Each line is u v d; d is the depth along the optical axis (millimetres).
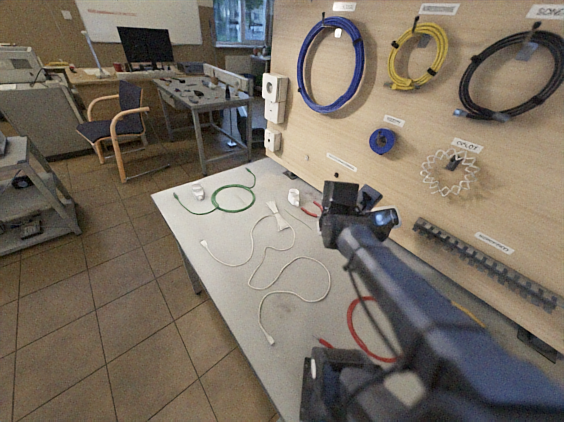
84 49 3193
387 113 560
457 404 101
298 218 790
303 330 501
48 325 1141
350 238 294
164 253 1536
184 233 695
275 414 949
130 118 2166
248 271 607
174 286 1356
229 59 4474
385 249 261
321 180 835
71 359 1039
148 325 1177
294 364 449
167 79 2439
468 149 461
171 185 2147
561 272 422
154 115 2678
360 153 663
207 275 588
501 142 419
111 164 2351
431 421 113
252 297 551
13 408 902
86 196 1929
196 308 1265
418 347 149
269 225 751
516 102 386
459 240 535
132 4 3238
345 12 548
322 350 343
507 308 515
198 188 843
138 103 1950
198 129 1979
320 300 559
